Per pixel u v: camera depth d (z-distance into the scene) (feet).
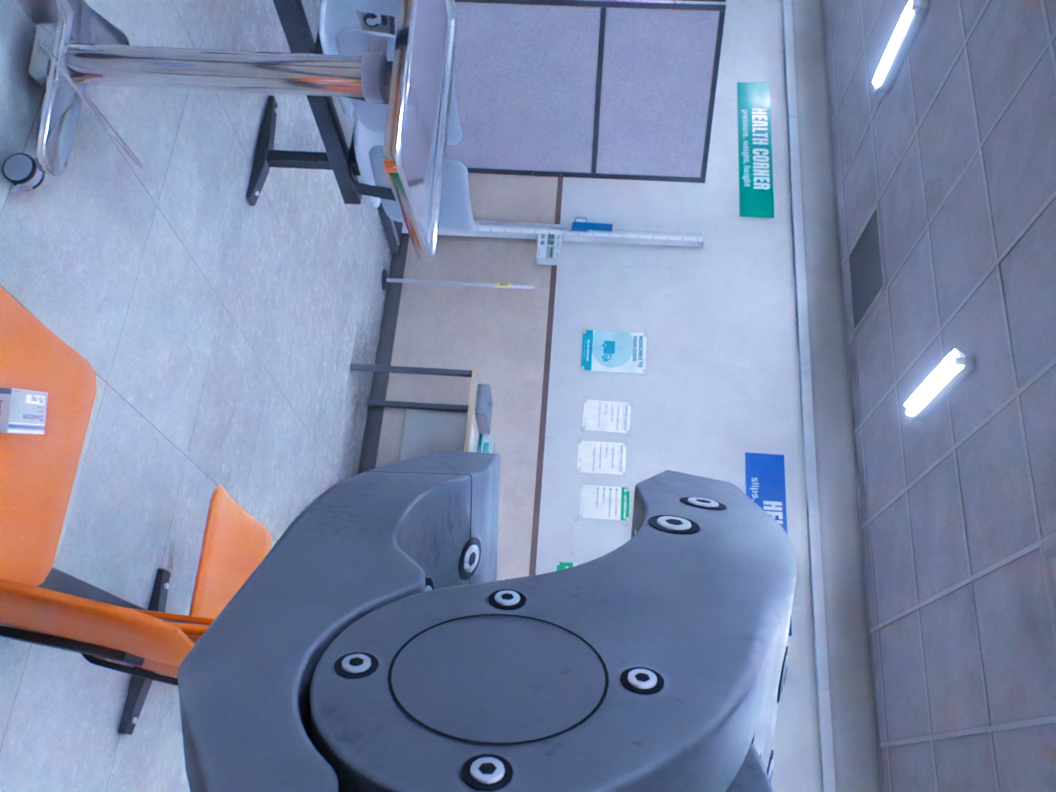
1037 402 11.246
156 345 9.274
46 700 7.685
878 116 18.083
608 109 16.373
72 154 7.599
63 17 6.820
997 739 11.802
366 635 0.360
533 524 17.836
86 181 7.829
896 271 16.476
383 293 19.727
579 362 19.225
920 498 14.771
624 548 0.442
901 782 14.950
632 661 0.350
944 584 13.669
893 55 16.612
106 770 8.782
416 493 0.503
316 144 14.302
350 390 17.317
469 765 0.290
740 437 18.465
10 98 6.764
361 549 0.430
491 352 19.367
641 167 16.792
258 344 12.207
